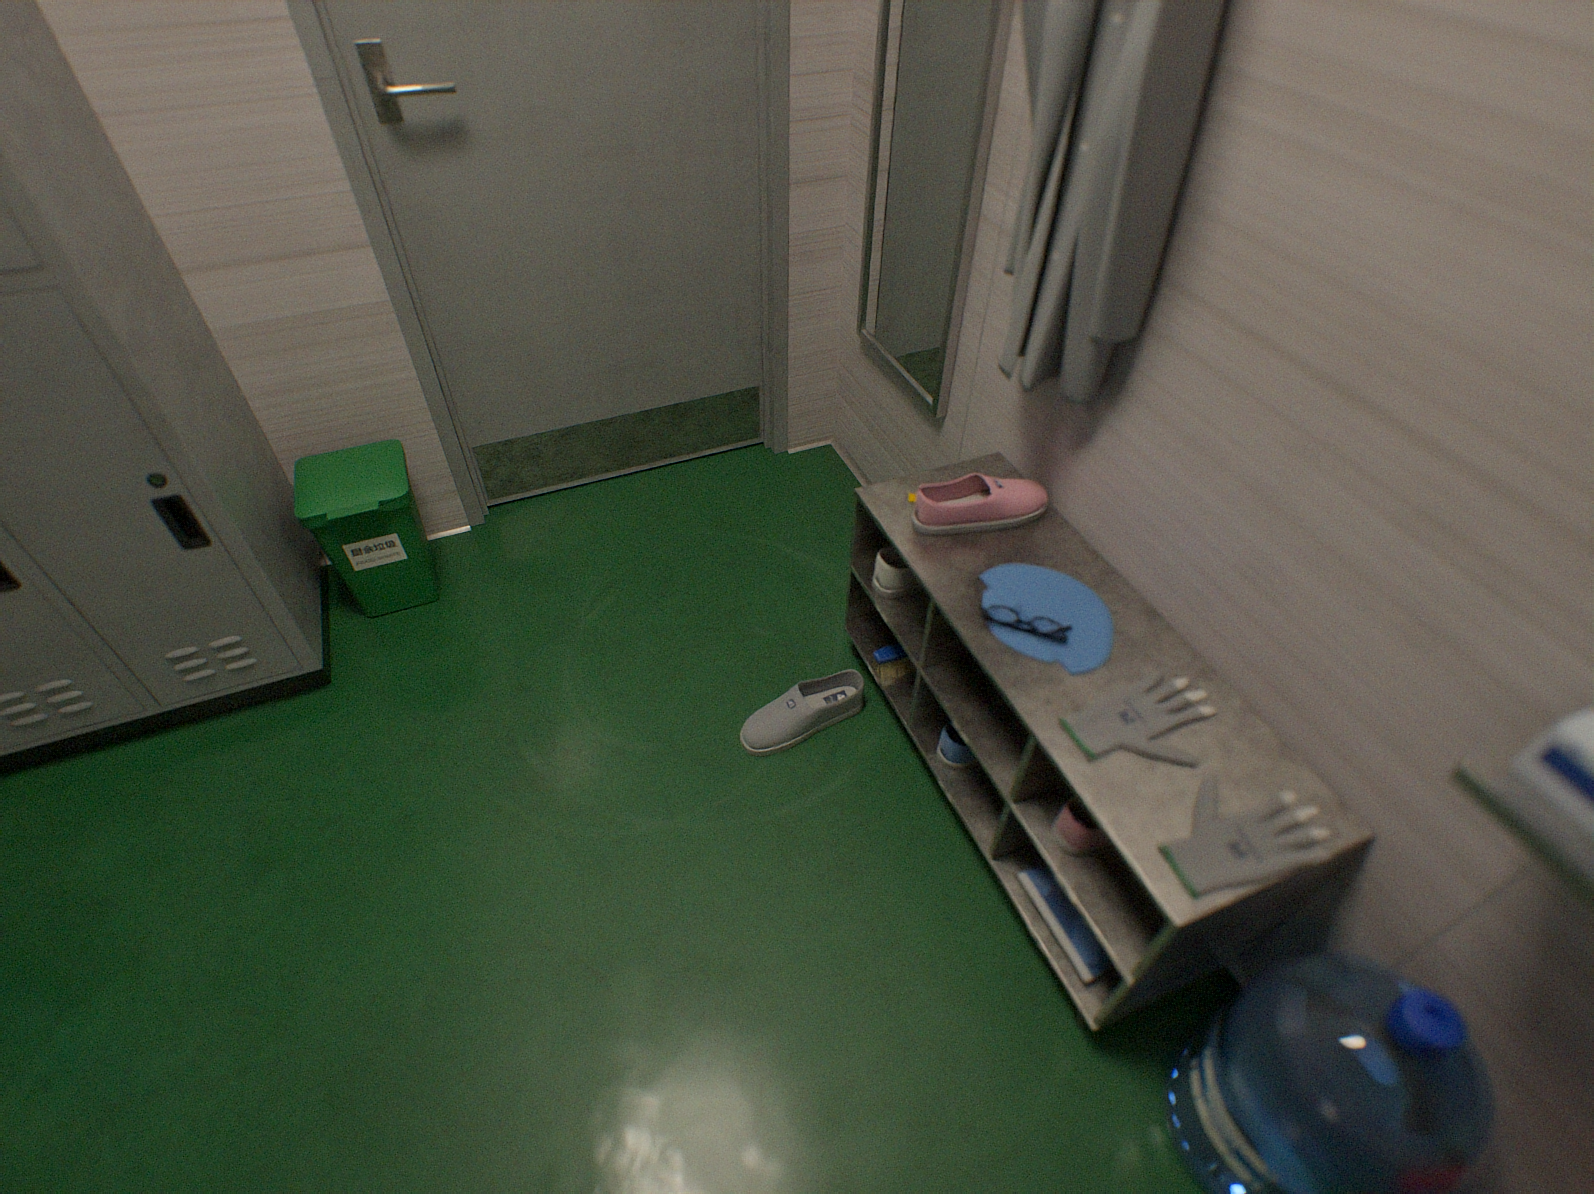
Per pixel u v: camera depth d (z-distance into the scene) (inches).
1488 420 32.79
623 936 56.87
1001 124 54.99
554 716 69.68
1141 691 48.62
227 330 65.83
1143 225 42.59
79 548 54.99
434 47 60.60
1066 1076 51.02
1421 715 38.72
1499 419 32.42
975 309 63.50
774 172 73.89
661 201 74.04
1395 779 40.88
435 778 65.46
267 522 65.60
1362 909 44.84
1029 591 54.58
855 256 79.76
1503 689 35.00
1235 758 45.78
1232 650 48.53
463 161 66.12
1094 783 44.63
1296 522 42.18
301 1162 47.75
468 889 59.15
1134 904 47.64
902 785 65.22
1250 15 37.33
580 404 84.35
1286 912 48.14
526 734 68.40
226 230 61.42
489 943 56.50
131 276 52.34
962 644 59.54
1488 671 35.37
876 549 67.10
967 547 57.70
